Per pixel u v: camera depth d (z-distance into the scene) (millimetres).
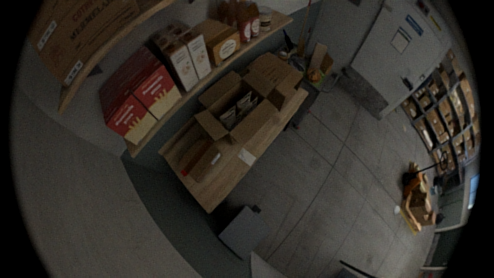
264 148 1114
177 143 1136
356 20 1374
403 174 1702
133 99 400
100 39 204
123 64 447
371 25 1234
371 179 1749
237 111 1225
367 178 1761
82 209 231
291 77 1093
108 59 391
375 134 2022
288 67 1133
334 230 1537
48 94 173
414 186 1322
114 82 413
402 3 573
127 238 350
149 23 452
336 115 2157
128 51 454
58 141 238
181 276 414
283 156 1939
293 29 1547
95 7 136
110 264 194
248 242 1065
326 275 1288
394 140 1964
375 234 1407
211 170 1059
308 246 1491
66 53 129
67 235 110
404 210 1423
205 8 616
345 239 1466
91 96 397
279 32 1359
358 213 1584
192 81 591
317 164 1885
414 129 2038
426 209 881
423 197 1041
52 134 208
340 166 1859
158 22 484
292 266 1401
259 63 1148
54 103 218
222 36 582
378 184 1705
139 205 589
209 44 563
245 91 1175
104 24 189
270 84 1015
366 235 1433
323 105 2224
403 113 2196
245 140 908
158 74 431
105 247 226
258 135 1152
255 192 1780
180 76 519
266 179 1836
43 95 146
